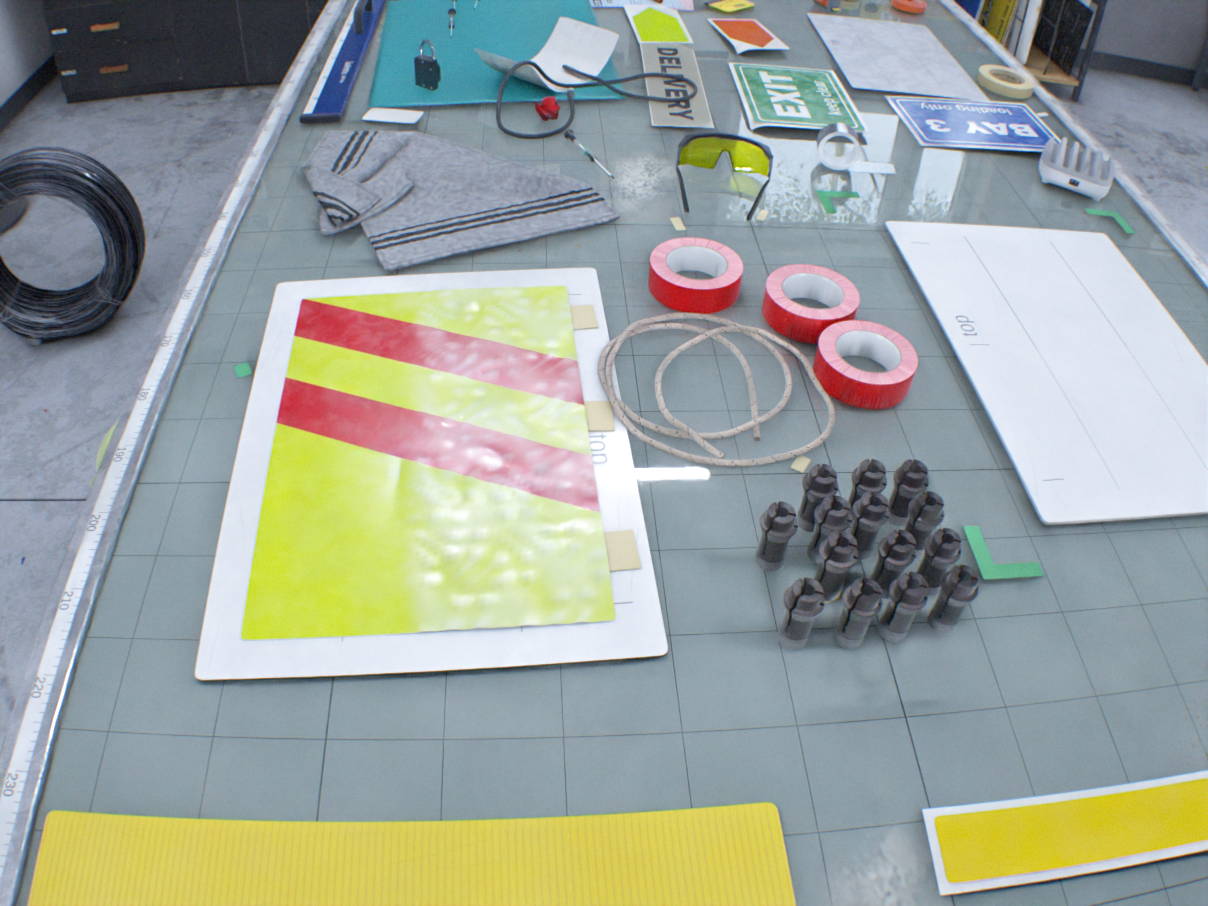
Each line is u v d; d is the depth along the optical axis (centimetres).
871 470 91.4
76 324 247.0
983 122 167.0
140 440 98.5
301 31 362.6
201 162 328.0
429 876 66.9
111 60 359.3
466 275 121.8
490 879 67.0
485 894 66.2
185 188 314.0
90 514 90.5
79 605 82.5
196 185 315.5
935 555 85.4
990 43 204.7
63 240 289.8
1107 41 447.8
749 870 68.3
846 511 86.1
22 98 368.7
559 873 67.7
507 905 65.6
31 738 72.0
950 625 84.2
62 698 75.4
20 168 215.1
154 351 109.4
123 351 248.5
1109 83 444.6
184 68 367.3
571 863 68.3
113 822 67.2
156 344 110.3
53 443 221.8
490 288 119.6
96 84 366.0
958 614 83.2
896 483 91.1
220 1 348.4
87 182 223.9
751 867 68.5
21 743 71.5
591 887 67.0
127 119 357.2
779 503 86.6
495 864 67.9
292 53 369.1
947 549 83.4
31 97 377.0
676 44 182.7
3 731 164.1
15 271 276.7
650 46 181.1
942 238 134.7
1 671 173.8
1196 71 453.9
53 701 74.9
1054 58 423.4
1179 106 435.6
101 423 227.7
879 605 80.7
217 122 352.7
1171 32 441.9
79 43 351.2
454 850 68.5
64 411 230.3
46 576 192.3
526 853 68.7
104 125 353.8
